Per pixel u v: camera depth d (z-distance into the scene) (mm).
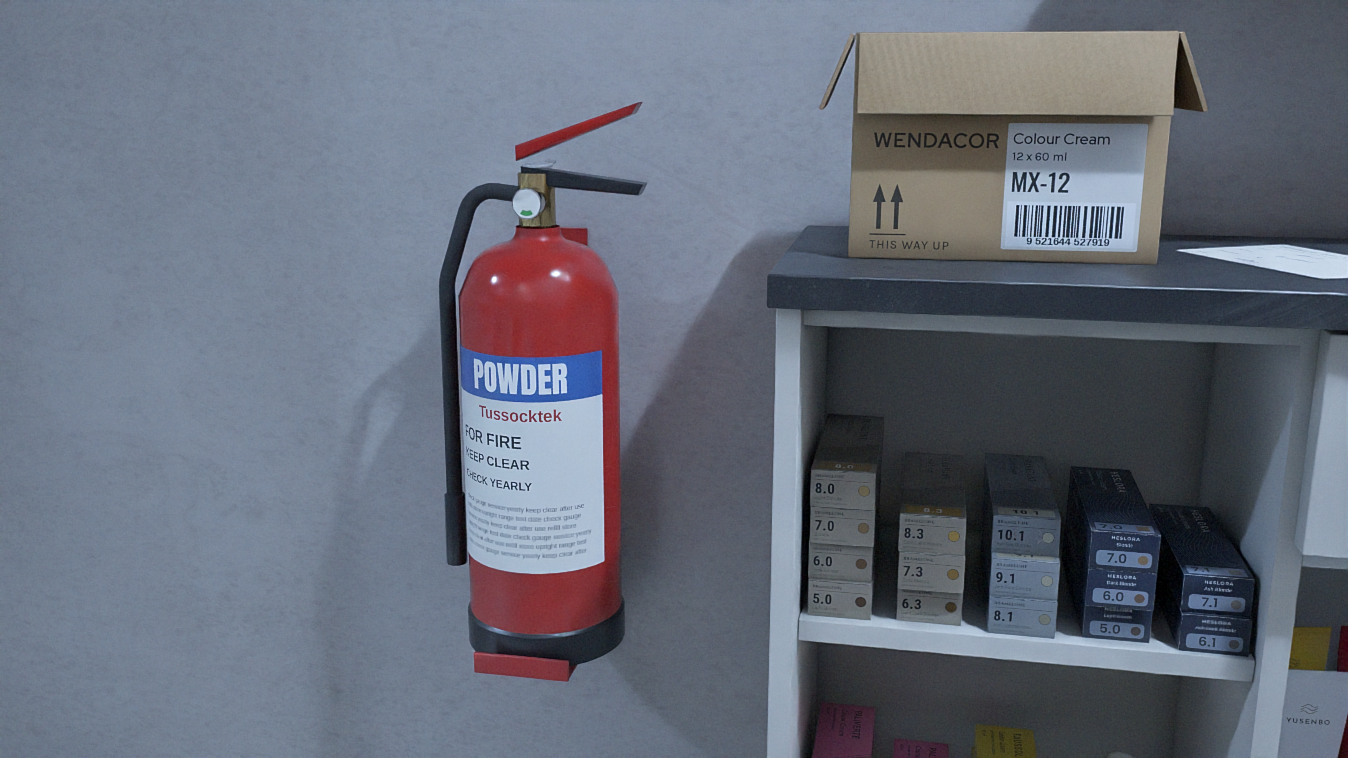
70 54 1279
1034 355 1130
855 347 1161
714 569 1266
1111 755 1091
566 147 1196
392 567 1342
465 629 1342
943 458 1091
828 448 1016
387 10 1200
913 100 900
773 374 1206
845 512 968
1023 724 1214
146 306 1329
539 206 1083
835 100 1135
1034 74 889
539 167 1061
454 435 1167
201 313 1318
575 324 1076
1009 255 931
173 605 1411
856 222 943
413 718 1381
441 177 1229
